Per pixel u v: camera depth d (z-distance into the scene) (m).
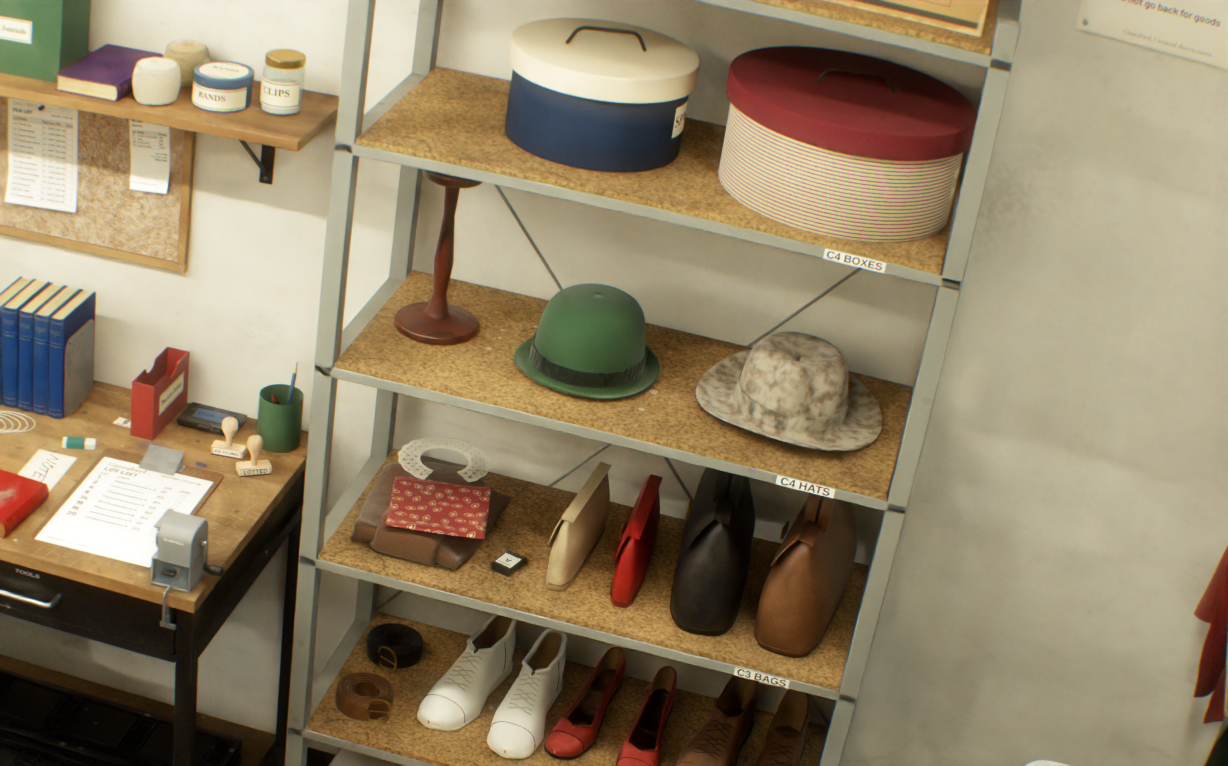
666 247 3.380
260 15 3.346
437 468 3.547
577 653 3.835
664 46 3.033
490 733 3.546
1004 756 3.711
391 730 3.554
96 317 3.733
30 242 3.687
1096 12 2.985
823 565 3.216
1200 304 3.182
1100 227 3.164
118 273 3.673
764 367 3.139
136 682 4.154
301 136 3.203
